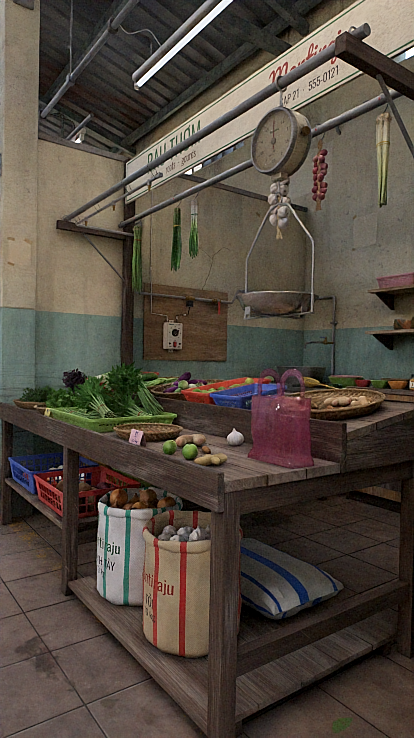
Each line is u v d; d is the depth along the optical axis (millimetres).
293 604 1686
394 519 3060
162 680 1382
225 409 1804
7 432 2818
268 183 4802
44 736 1249
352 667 1558
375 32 1708
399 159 3649
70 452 1982
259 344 4107
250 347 4050
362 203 3912
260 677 1403
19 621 1792
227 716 1165
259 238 4080
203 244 3754
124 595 1773
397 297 3654
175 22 4852
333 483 1378
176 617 1474
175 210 2738
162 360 3569
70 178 3145
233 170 2317
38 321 3048
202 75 5488
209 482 1152
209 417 1884
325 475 1342
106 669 1524
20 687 1433
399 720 1330
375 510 3242
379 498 3307
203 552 1469
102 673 1505
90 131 6721
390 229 3706
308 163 4381
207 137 2517
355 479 1434
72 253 3163
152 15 4841
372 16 1718
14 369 2924
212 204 3795
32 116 2951
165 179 2854
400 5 1630
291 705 1380
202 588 1472
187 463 1231
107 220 3297
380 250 3775
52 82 6193
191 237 2593
